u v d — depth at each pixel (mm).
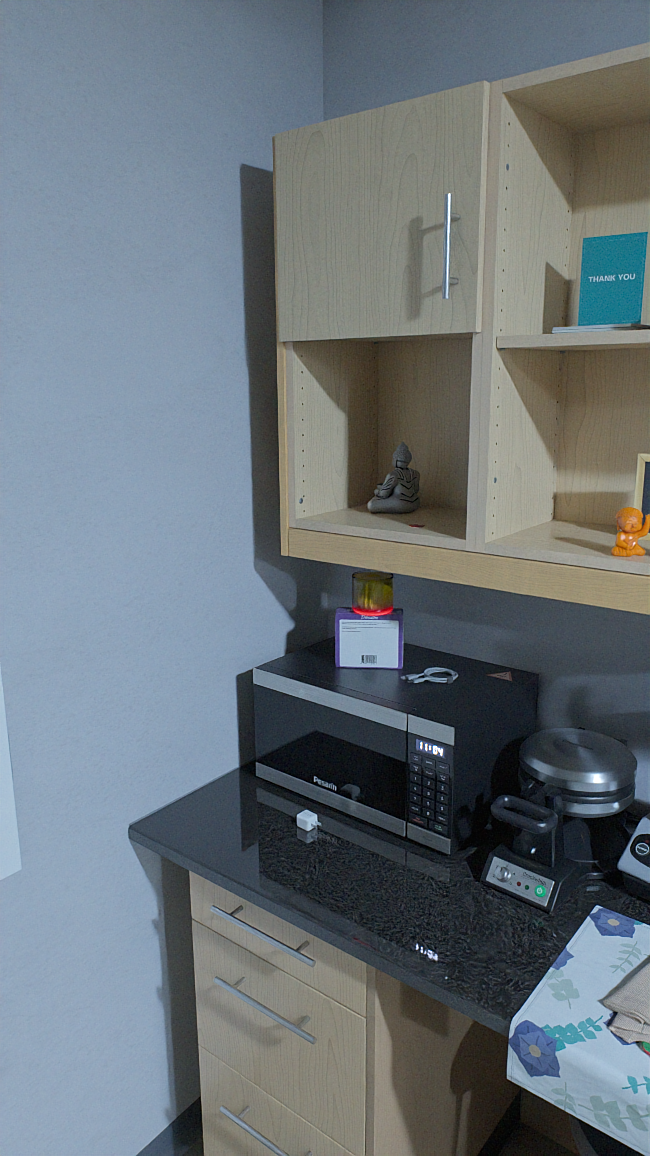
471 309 1363
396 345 1840
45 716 1493
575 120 1430
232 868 1533
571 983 1232
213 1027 1668
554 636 1742
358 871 1519
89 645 1549
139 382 1557
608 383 1564
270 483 1889
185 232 1595
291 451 1693
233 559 1826
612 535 1505
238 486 1807
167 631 1700
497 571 1442
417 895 1447
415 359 1817
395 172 1403
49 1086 1619
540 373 1536
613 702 1687
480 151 1303
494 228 1333
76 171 1393
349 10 1770
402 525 1632
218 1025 1656
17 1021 1537
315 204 1518
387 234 1435
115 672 1607
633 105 1354
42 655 1471
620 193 1487
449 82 1660
